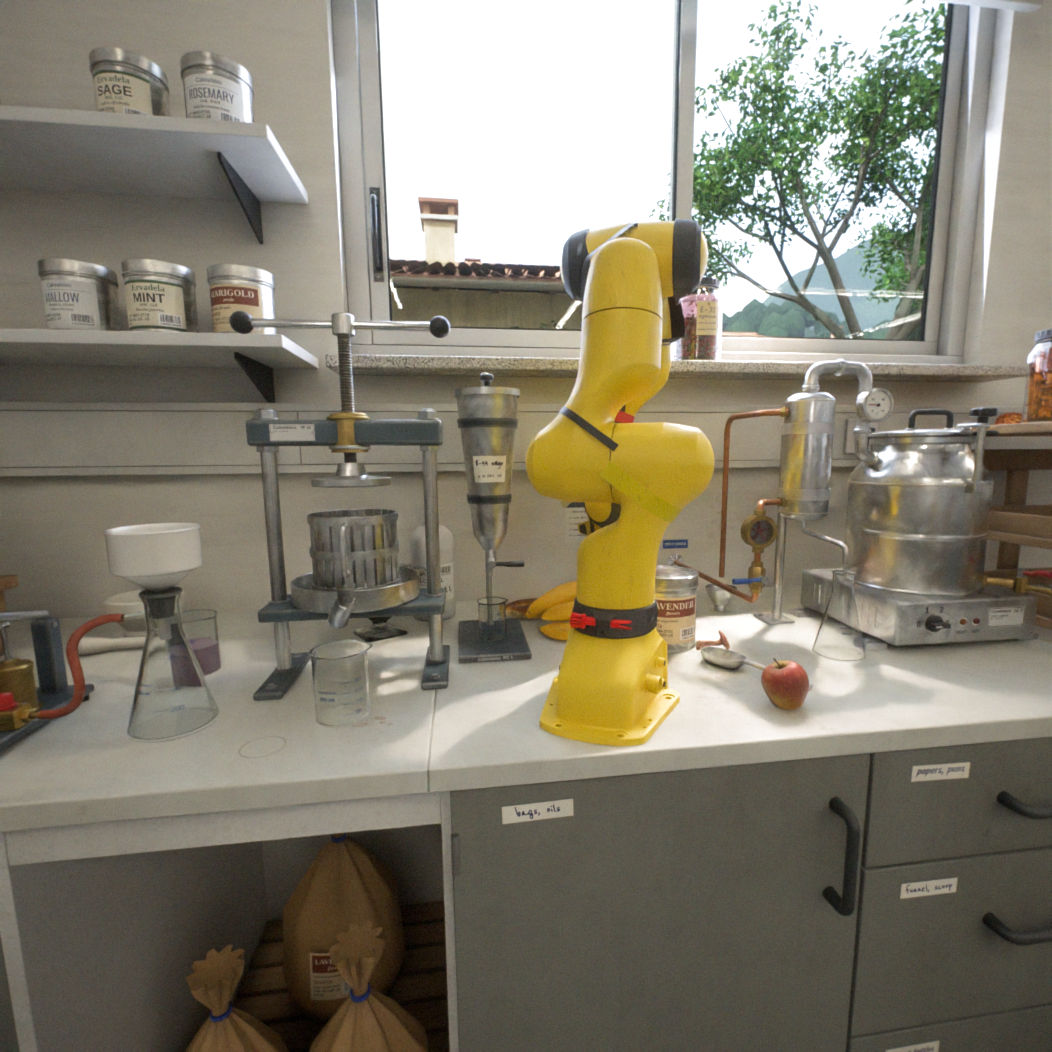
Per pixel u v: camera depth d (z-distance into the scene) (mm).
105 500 1224
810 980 758
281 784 606
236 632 1118
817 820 723
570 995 707
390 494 1308
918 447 1015
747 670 904
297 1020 1128
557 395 1331
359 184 1248
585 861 683
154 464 1187
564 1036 715
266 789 604
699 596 1369
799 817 719
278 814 643
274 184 1109
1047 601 1109
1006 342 1478
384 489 1305
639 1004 724
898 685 842
